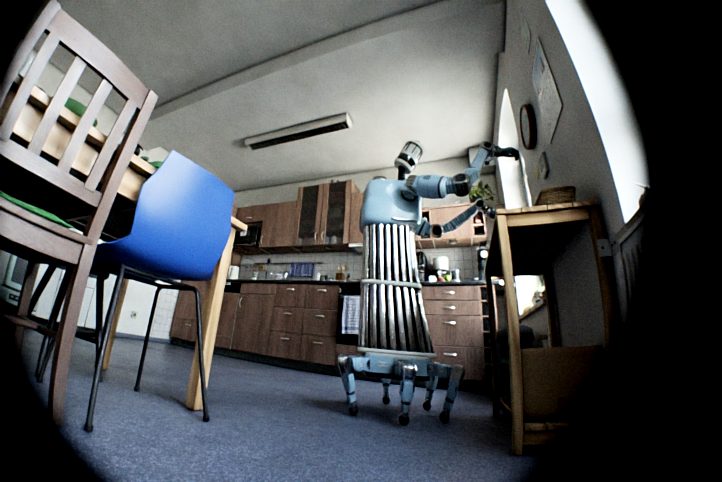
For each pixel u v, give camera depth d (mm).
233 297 4061
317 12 2425
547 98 1416
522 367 944
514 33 1873
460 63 2685
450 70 2773
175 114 3487
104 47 763
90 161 825
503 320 3037
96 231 772
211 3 2419
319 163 4507
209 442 781
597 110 937
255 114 3356
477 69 2711
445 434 1107
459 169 3912
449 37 2256
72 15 2508
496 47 2258
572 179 1226
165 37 2754
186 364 2381
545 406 862
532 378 915
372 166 4424
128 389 1173
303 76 2800
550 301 1562
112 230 1390
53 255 668
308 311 3492
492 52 2305
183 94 3465
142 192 916
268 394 1662
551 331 1505
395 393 2233
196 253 1078
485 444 959
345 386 1388
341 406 1562
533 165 1869
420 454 864
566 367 876
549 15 1194
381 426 1199
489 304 1711
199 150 4541
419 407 1693
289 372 2996
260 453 764
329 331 3289
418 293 1614
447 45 2323
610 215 886
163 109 3589
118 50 2913
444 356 2696
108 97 3595
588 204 972
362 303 1651
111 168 828
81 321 2866
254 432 941
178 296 4548
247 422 1045
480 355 2562
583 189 1113
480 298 2746
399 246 1708
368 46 2436
